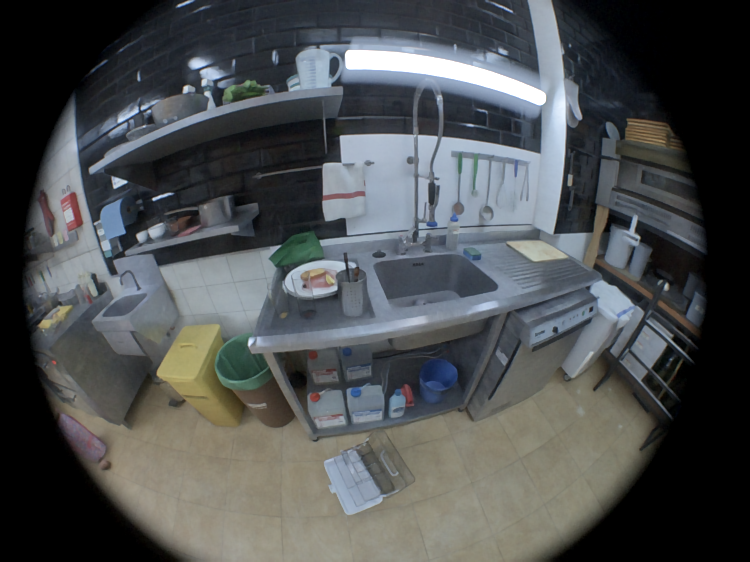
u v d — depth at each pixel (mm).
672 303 570
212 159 871
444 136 1005
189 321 1241
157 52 485
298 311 808
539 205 1234
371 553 514
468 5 615
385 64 738
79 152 546
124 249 925
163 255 1014
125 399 904
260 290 1232
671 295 611
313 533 602
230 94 533
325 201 1015
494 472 806
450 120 968
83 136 513
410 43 745
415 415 1126
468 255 1099
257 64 696
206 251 1069
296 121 863
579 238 1233
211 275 1134
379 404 1013
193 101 496
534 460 787
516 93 846
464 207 1201
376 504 750
